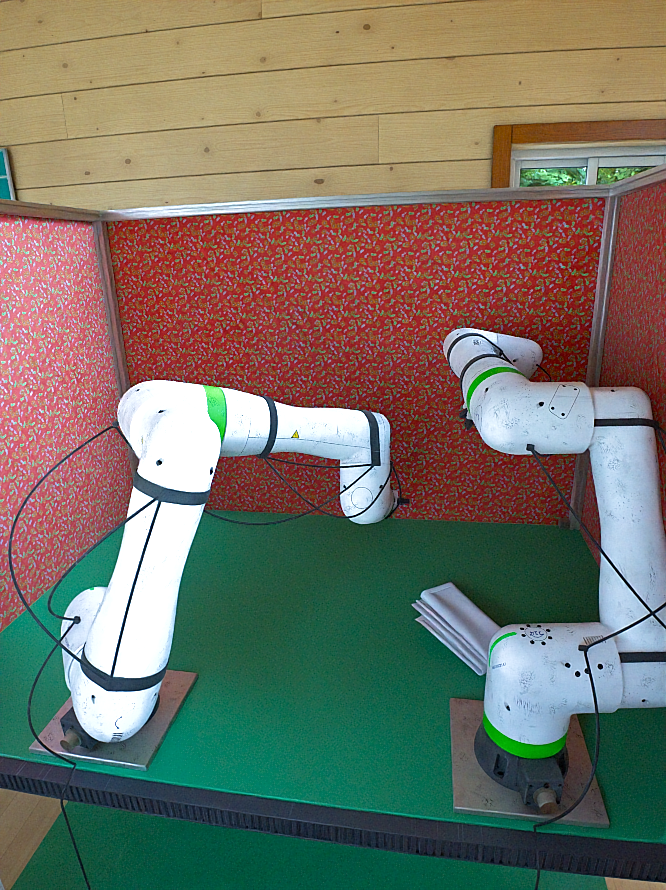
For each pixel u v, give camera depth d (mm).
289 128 1969
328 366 1670
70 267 1520
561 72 1798
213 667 1162
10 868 1568
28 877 1328
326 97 1920
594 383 1532
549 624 859
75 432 1567
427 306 1562
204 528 1779
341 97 1913
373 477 1083
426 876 1315
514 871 1315
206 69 1938
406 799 858
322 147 1977
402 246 1519
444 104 1878
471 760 907
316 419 1036
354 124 1937
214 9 1869
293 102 1939
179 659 1189
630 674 788
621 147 1918
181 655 1201
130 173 2095
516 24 1768
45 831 1680
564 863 775
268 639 1245
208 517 1855
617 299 1385
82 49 1966
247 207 1530
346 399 1695
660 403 1116
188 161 2053
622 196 1351
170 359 1748
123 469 1829
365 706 1047
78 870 1345
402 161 1958
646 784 860
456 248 1497
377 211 1499
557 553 1556
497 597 1367
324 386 1693
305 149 1986
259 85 1934
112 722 770
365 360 1645
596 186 1364
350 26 1834
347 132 1949
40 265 1398
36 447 1407
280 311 1637
